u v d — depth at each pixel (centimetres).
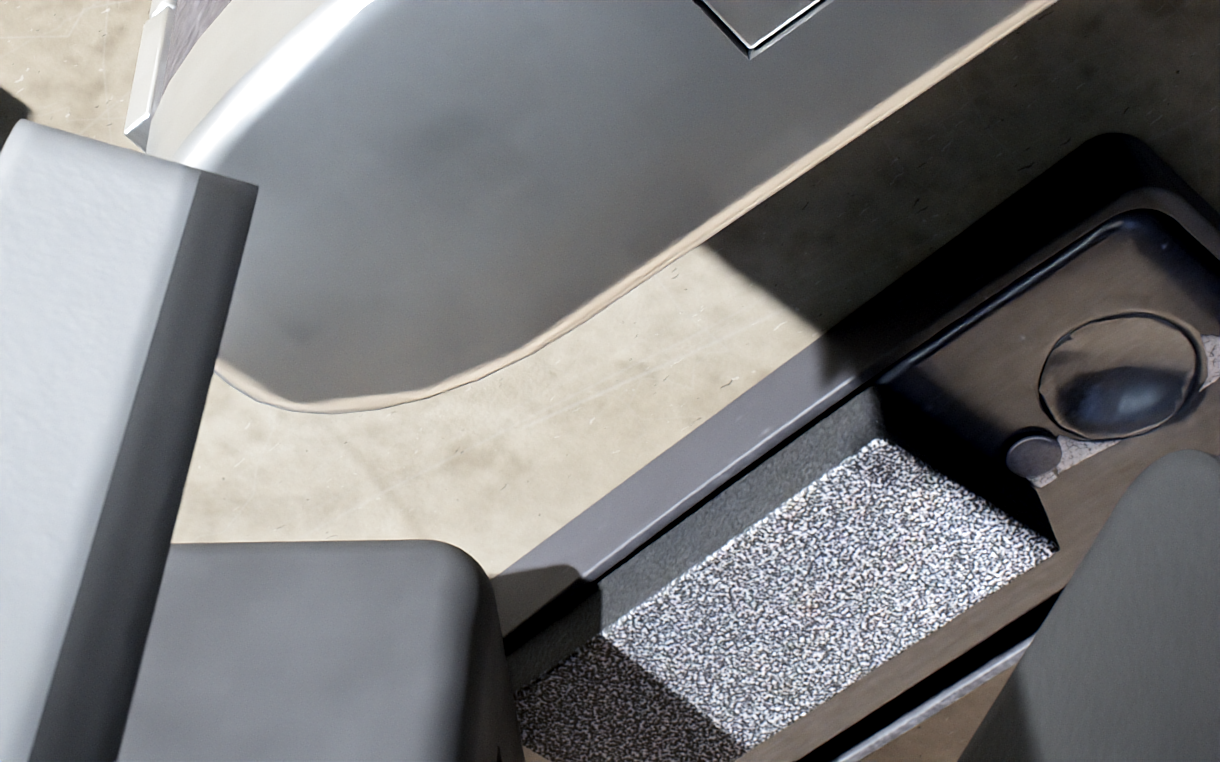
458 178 15.9
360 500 29.2
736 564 26.4
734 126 15.6
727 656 27.2
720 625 27.0
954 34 15.1
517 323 16.6
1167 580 5.8
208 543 27.2
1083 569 6.4
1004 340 25.8
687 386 27.9
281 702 24.6
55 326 5.0
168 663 25.5
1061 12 24.9
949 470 25.8
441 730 23.9
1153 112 25.5
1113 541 6.2
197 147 16.0
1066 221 24.9
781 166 15.7
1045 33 25.0
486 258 16.3
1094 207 24.7
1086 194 24.9
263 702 24.7
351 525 29.4
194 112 16.3
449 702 24.3
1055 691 6.3
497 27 15.2
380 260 16.3
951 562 26.3
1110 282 25.2
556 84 15.5
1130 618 6.0
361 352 16.8
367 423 28.5
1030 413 26.3
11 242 5.2
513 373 27.9
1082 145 25.7
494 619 26.0
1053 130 25.7
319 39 15.4
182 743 24.4
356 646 25.1
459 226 16.1
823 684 27.4
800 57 15.3
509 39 15.3
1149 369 26.2
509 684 26.8
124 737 24.6
